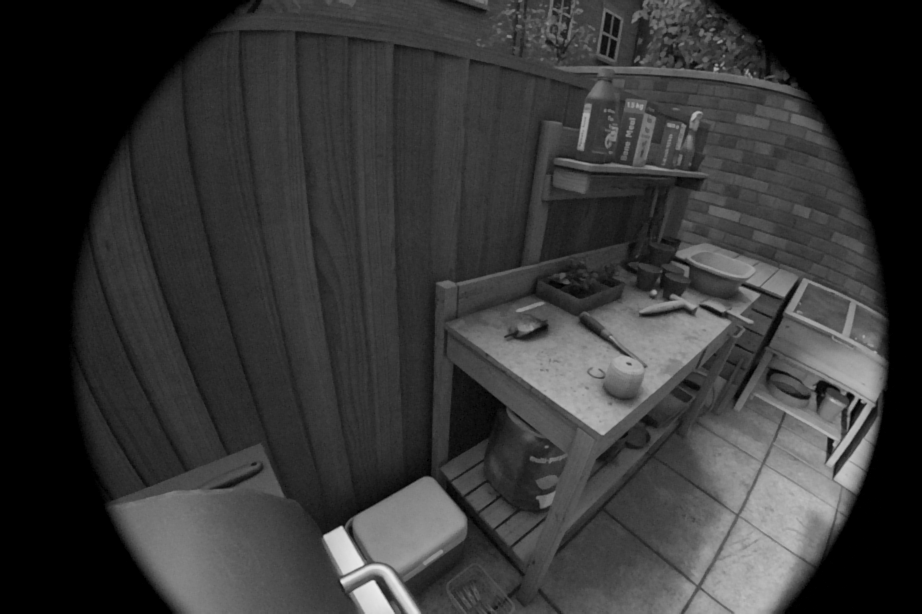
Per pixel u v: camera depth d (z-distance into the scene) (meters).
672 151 1.211
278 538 0.365
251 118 0.544
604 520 1.406
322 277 0.764
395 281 0.884
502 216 1.026
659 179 1.412
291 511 0.429
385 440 1.137
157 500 0.318
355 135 0.672
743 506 1.486
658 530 1.376
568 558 1.262
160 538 0.285
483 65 0.769
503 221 1.037
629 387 0.726
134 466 0.645
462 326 0.957
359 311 0.856
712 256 1.479
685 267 1.614
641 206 1.545
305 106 0.590
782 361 2.200
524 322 0.937
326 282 0.775
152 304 0.560
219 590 0.270
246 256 0.639
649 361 0.886
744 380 2.365
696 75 2.062
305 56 0.549
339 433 0.988
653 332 1.023
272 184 0.615
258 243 0.641
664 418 1.607
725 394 1.945
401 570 0.946
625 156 1.053
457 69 0.734
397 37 0.622
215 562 0.293
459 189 0.885
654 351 0.931
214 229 0.585
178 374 0.640
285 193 0.635
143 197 0.488
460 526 1.072
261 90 0.532
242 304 0.674
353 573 0.388
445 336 0.999
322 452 0.984
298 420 0.878
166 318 0.585
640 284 1.299
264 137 0.571
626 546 1.312
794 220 1.928
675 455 1.736
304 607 0.306
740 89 1.910
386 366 0.996
